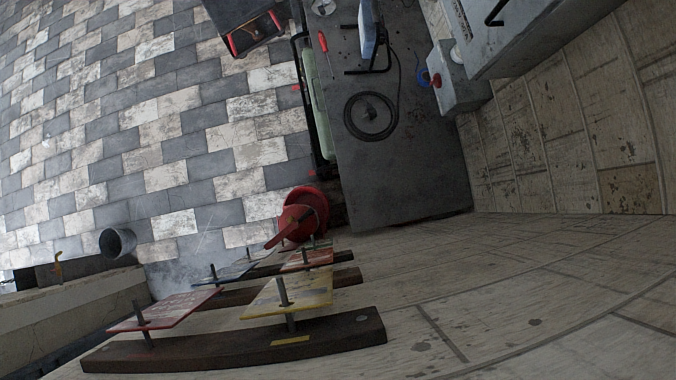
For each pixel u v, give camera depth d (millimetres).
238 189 1882
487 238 549
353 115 1039
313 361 231
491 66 540
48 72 1914
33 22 1934
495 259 398
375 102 1040
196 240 1872
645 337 124
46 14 1935
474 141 937
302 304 259
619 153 396
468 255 462
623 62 341
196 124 1896
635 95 336
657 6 246
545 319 198
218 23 1485
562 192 568
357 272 459
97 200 1880
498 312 237
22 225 1874
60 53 1919
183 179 1884
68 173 1887
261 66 1907
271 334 267
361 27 893
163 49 1914
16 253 1866
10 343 760
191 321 396
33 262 1864
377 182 1032
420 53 1047
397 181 1032
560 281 255
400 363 200
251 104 1899
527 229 529
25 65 1919
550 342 166
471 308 263
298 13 1524
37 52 1922
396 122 1032
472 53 566
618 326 148
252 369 231
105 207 1879
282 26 1821
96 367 235
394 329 262
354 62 1045
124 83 1907
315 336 246
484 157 895
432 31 1028
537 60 525
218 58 1910
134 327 255
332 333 246
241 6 1488
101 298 1389
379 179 1032
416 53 1046
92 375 230
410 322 269
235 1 1489
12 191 1883
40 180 1885
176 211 1878
